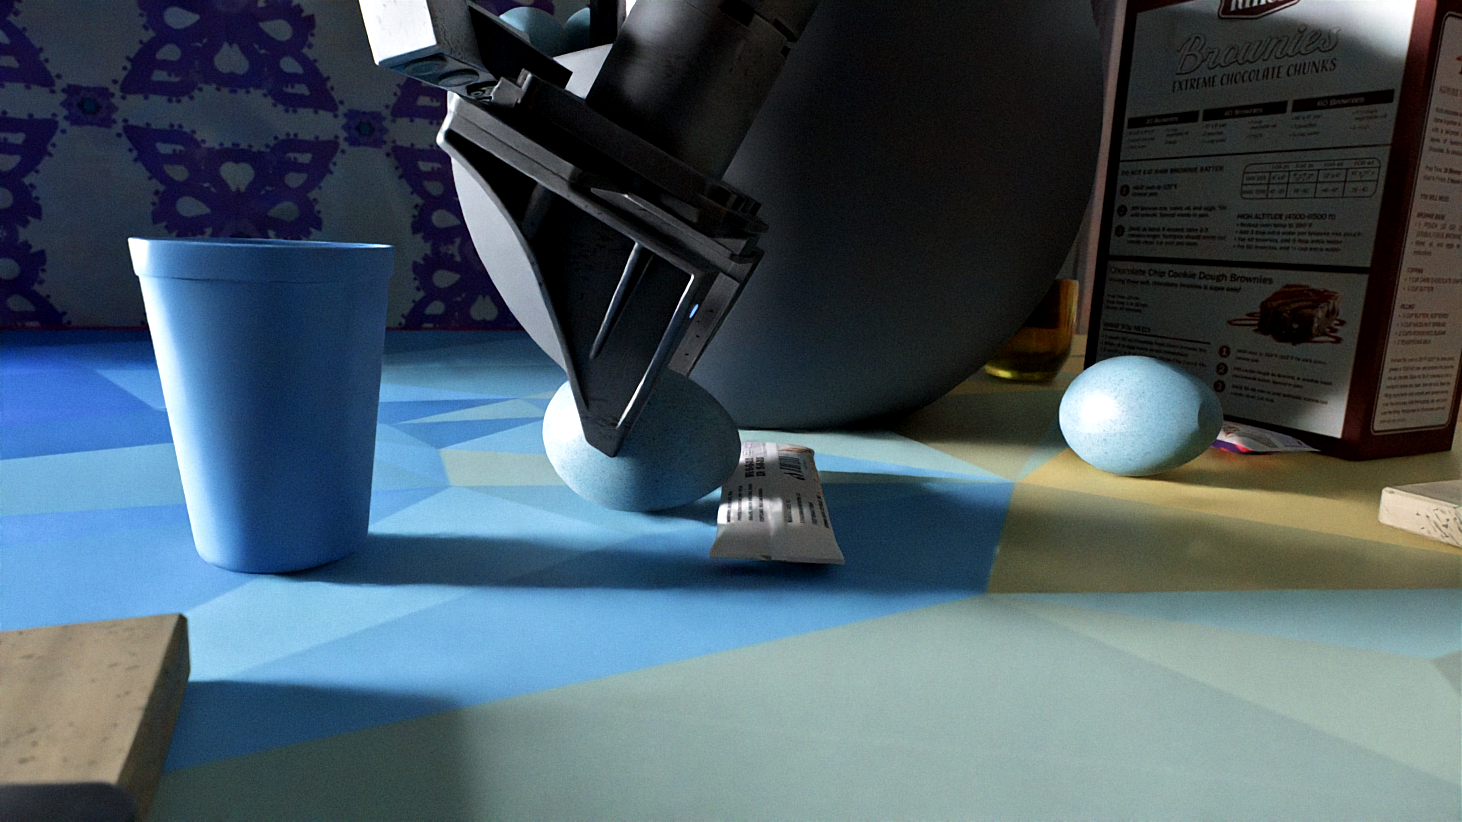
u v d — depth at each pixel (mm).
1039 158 446
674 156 314
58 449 413
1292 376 538
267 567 274
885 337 460
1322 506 415
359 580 279
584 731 201
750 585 289
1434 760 205
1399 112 482
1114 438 429
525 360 754
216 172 833
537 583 283
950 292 454
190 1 802
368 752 189
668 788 182
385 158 886
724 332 451
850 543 334
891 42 399
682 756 193
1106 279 653
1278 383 546
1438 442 544
